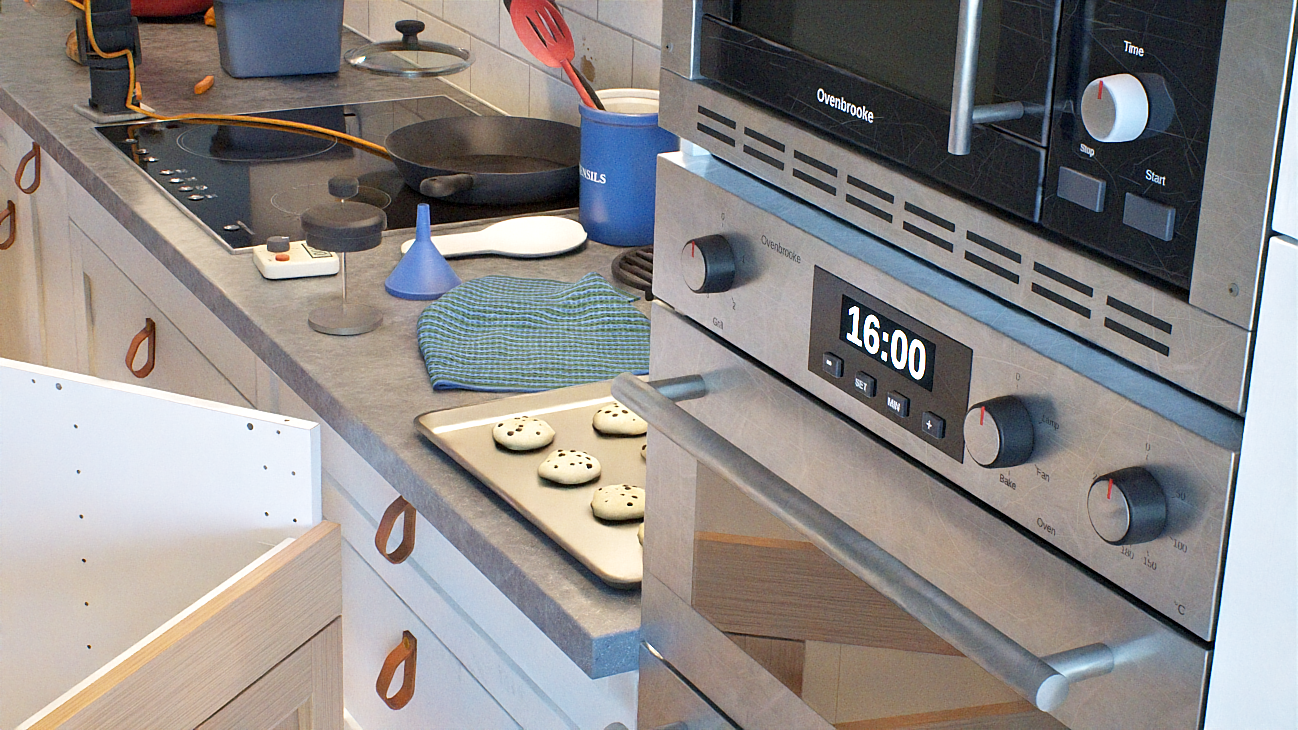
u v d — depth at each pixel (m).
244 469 2.201
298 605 2.145
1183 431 1.134
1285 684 1.094
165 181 2.799
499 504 1.932
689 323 1.584
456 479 1.979
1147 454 1.161
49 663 2.389
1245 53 1.057
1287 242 1.052
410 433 2.075
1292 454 1.067
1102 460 1.194
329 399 2.169
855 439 1.409
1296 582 1.077
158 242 2.628
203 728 2.023
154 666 1.932
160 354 2.873
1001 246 1.245
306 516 2.188
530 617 1.808
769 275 1.474
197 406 2.200
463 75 3.306
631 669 1.736
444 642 2.097
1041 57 1.198
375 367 2.232
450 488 1.960
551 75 3.043
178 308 2.736
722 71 1.499
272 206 2.715
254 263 2.527
